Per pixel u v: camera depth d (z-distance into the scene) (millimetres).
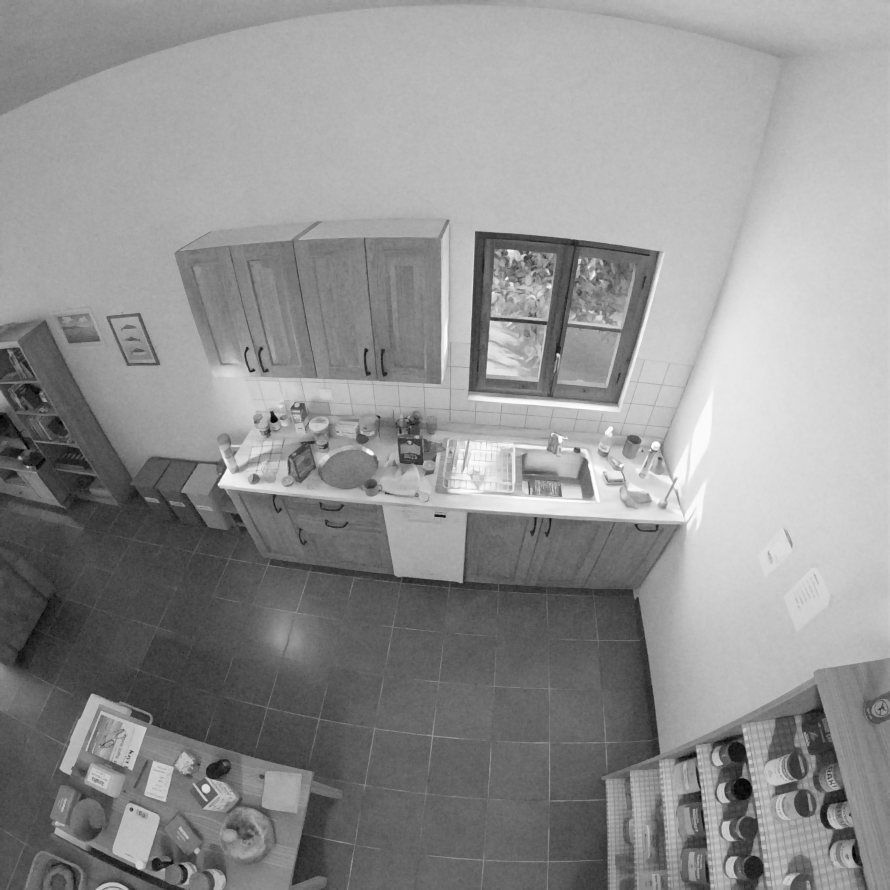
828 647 1001
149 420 2846
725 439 1814
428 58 1314
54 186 1627
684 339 2067
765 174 1363
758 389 1554
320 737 2094
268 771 1359
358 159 1625
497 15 1175
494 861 1633
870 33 593
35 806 1479
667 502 2177
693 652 1859
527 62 1296
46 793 1552
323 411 2647
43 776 1618
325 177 1685
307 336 1908
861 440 979
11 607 2016
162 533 3071
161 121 1462
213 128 1509
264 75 1357
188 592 2712
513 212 1746
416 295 1738
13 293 2098
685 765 1259
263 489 2269
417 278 1686
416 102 1445
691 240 1711
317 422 2518
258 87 1392
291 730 2108
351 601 2754
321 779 1920
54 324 2278
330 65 1339
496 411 2530
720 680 1572
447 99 1429
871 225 867
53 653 2212
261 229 1785
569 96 1371
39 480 2877
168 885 1372
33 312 2208
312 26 1220
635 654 2470
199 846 1096
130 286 2087
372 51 1299
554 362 2328
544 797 1874
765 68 1124
